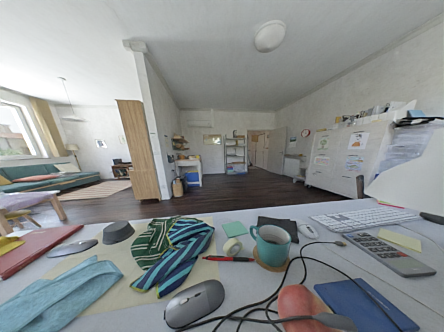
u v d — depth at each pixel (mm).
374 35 1526
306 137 3173
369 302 219
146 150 1911
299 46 1667
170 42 1565
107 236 382
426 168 145
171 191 2426
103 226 483
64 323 201
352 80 2129
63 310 212
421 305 222
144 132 1839
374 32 1487
